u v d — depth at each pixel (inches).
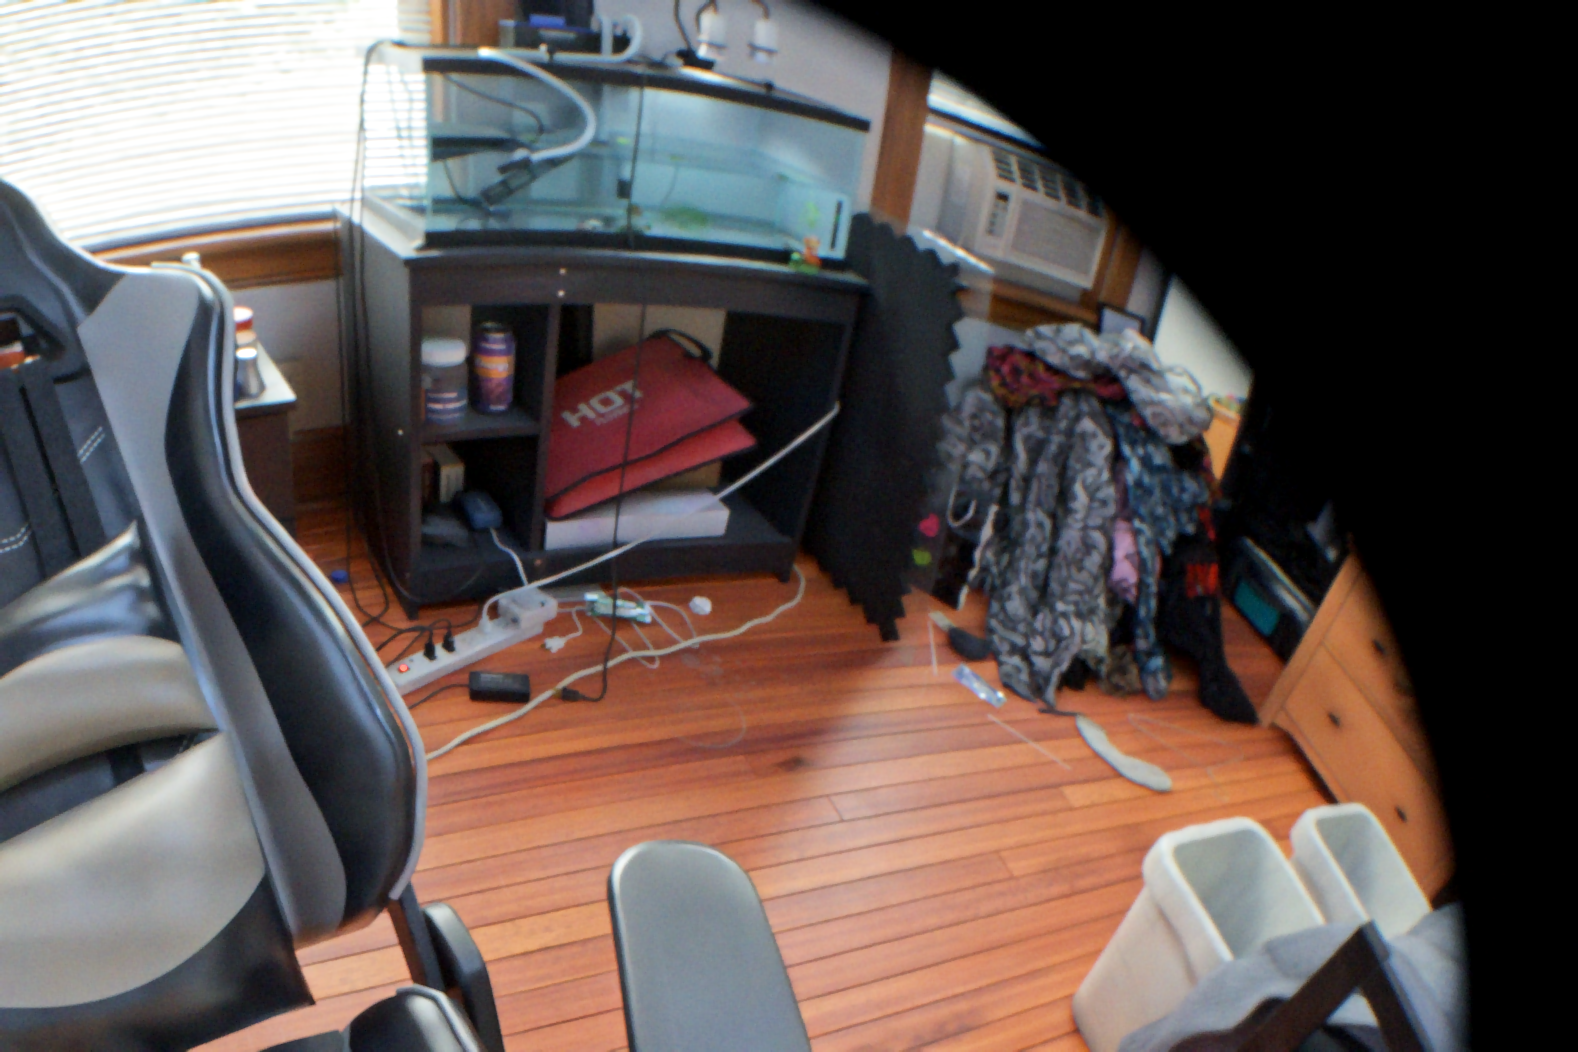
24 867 25.61
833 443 60.76
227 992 27.19
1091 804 58.53
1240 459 71.68
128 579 26.60
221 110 46.62
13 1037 26.04
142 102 44.89
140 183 50.38
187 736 29.56
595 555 65.82
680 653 66.04
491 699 63.60
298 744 28.40
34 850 25.95
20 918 25.48
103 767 29.05
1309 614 62.35
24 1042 26.14
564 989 53.04
